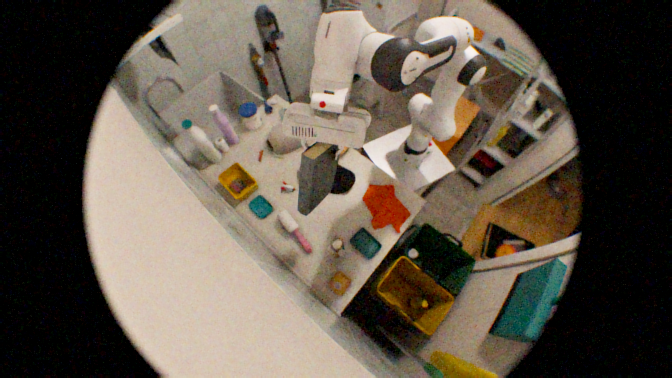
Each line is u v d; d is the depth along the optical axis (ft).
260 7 4.524
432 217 6.398
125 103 2.214
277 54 5.626
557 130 3.752
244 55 5.285
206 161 3.720
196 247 0.775
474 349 2.258
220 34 4.446
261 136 3.923
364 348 1.936
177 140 4.070
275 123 4.039
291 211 3.365
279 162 3.708
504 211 6.464
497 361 1.797
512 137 5.671
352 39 1.235
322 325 1.411
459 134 6.219
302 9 5.617
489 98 7.256
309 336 0.970
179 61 4.141
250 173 3.625
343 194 3.479
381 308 5.273
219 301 0.571
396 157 4.147
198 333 0.379
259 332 0.604
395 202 3.349
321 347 0.956
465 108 6.638
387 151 4.200
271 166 3.678
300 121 1.641
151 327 0.287
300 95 8.060
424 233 4.054
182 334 0.339
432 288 3.611
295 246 3.157
